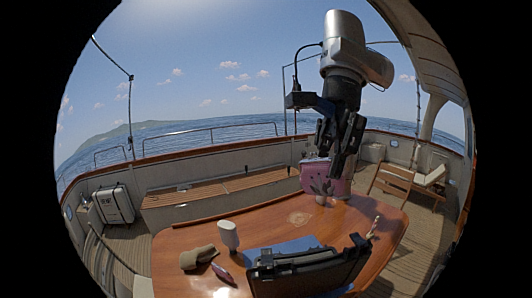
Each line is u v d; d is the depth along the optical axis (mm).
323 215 768
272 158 2556
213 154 2096
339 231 625
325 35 224
